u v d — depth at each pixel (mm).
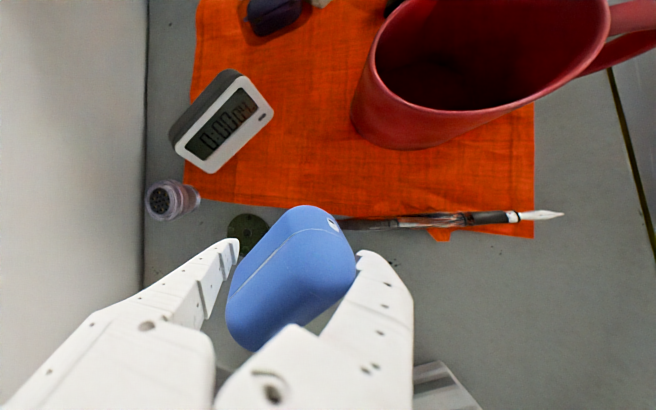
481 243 172
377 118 164
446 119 125
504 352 161
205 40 318
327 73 234
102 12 313
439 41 171
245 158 270
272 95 261
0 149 200
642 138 429
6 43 210
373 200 206
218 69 303
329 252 70
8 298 198
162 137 340
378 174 207
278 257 80
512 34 137
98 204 287
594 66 135
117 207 314
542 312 155
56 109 247
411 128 149
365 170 212
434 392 157
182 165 316
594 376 143
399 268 194
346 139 222
